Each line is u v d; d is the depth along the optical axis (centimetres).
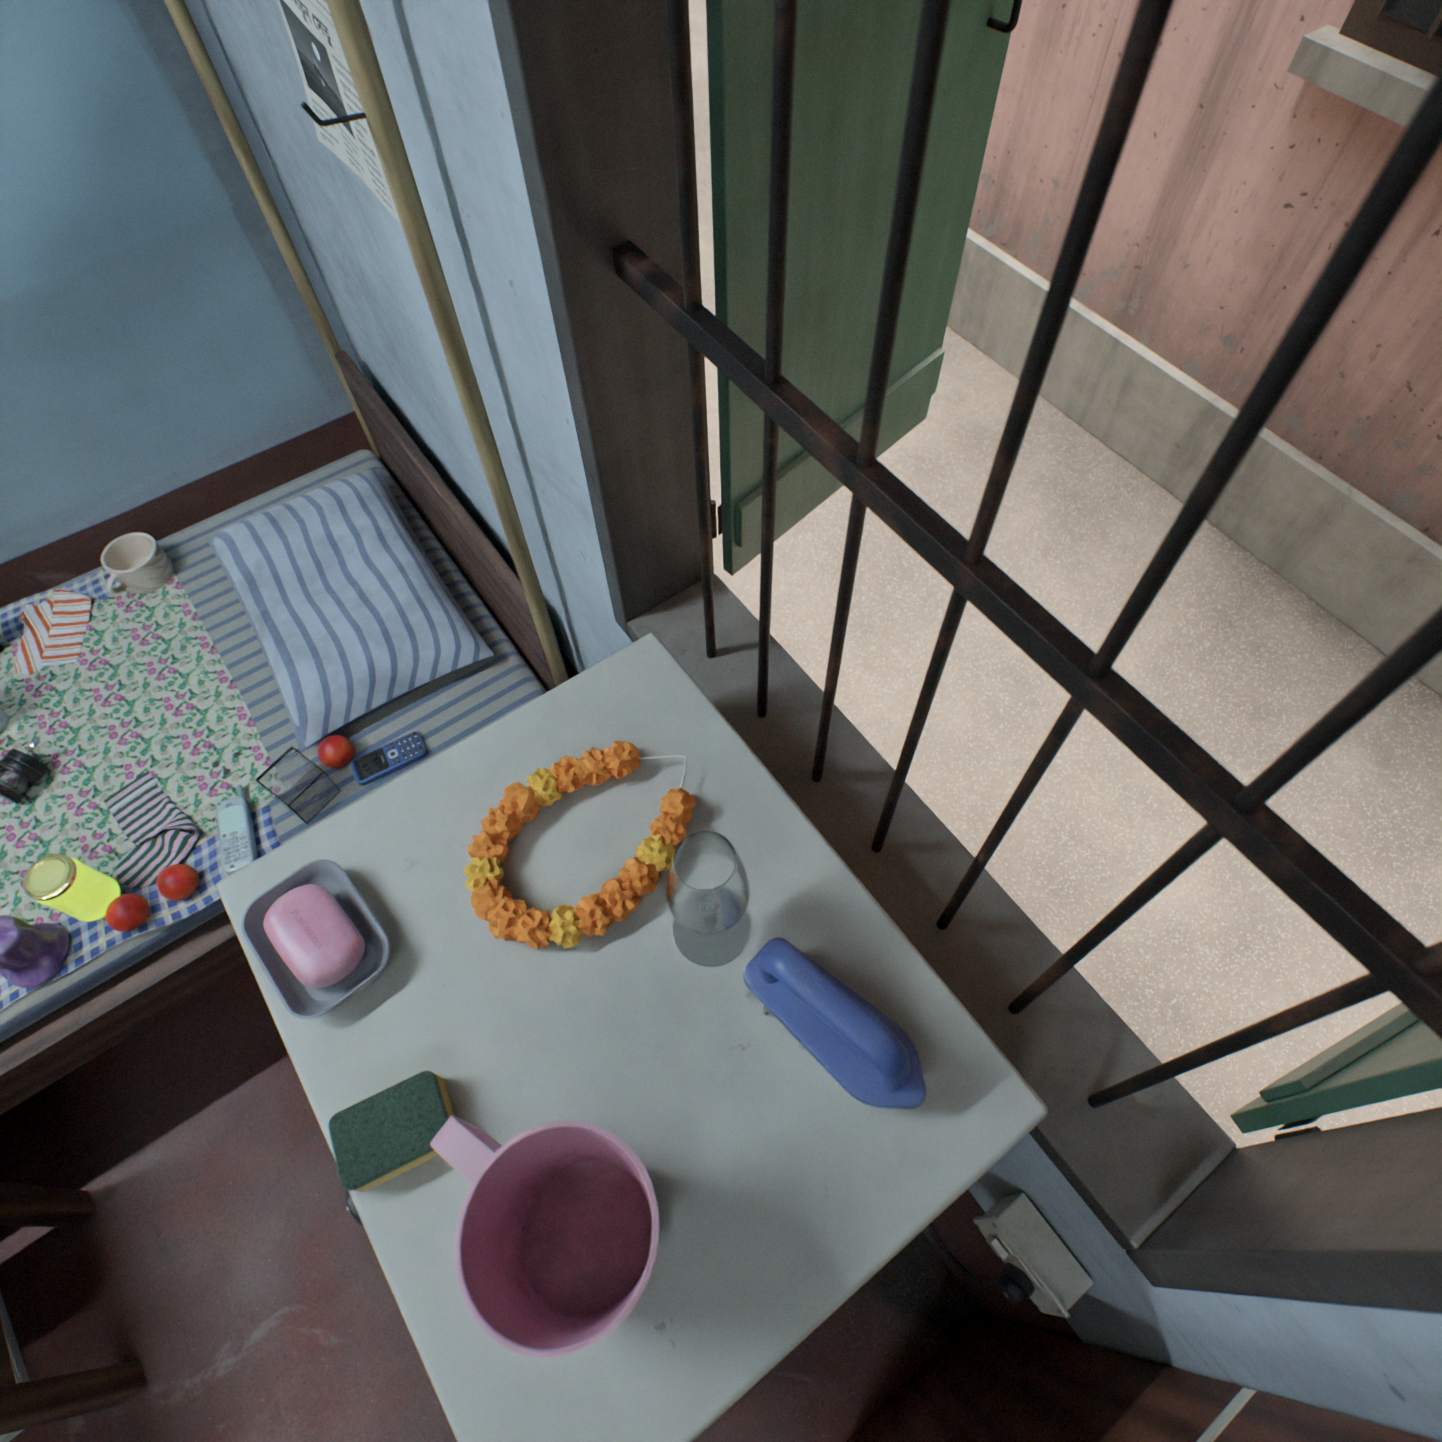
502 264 83.7
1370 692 37.3
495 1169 56.5
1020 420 46.2
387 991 73.4
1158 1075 69.5
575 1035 71.5
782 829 80.6
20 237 141.4
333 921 72.7
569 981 73.7
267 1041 180.5
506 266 83.1
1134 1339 92.2
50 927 138.4
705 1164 66.7
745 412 95.4
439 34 68.9
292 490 189.2
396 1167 64.1
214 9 129.4
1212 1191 76.4
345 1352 153.9
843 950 74.9
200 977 150.9
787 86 48.2
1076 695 53.2
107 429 168.9
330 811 150.7
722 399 92.7
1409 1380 52.7
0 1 122.4
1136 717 50.2
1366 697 37.6
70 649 167.7
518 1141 56.3
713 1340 61.1
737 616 113.2
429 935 75.8
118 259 151.2
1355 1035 78.2
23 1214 150.0
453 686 163.5
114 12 129.9
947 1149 67.1
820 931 75.8
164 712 160.7
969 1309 156.7
